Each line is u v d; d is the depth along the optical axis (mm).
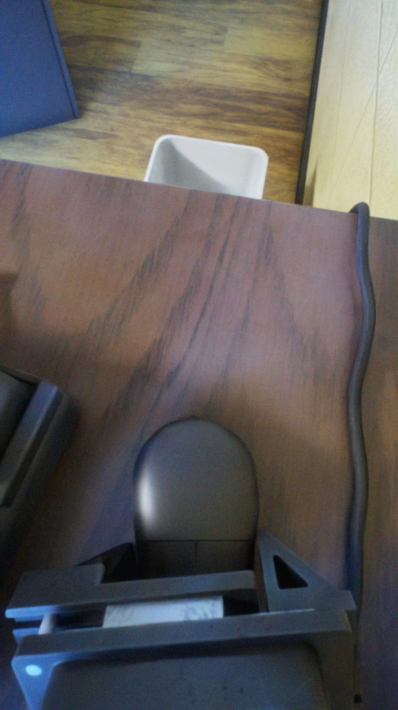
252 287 289
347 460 248
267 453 249
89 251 298
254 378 266
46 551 229
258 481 243
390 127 448
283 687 126
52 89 1264
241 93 1420
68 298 285
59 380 264
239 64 1471
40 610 156
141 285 289
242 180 951
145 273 292
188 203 314
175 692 128
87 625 159
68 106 1324
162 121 1371
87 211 311
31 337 274
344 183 633
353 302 286
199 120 1375
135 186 319
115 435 252
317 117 1152
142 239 302
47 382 213
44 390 210
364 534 234
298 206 314
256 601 154
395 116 437
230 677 130
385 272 294
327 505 239
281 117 1383
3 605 220
